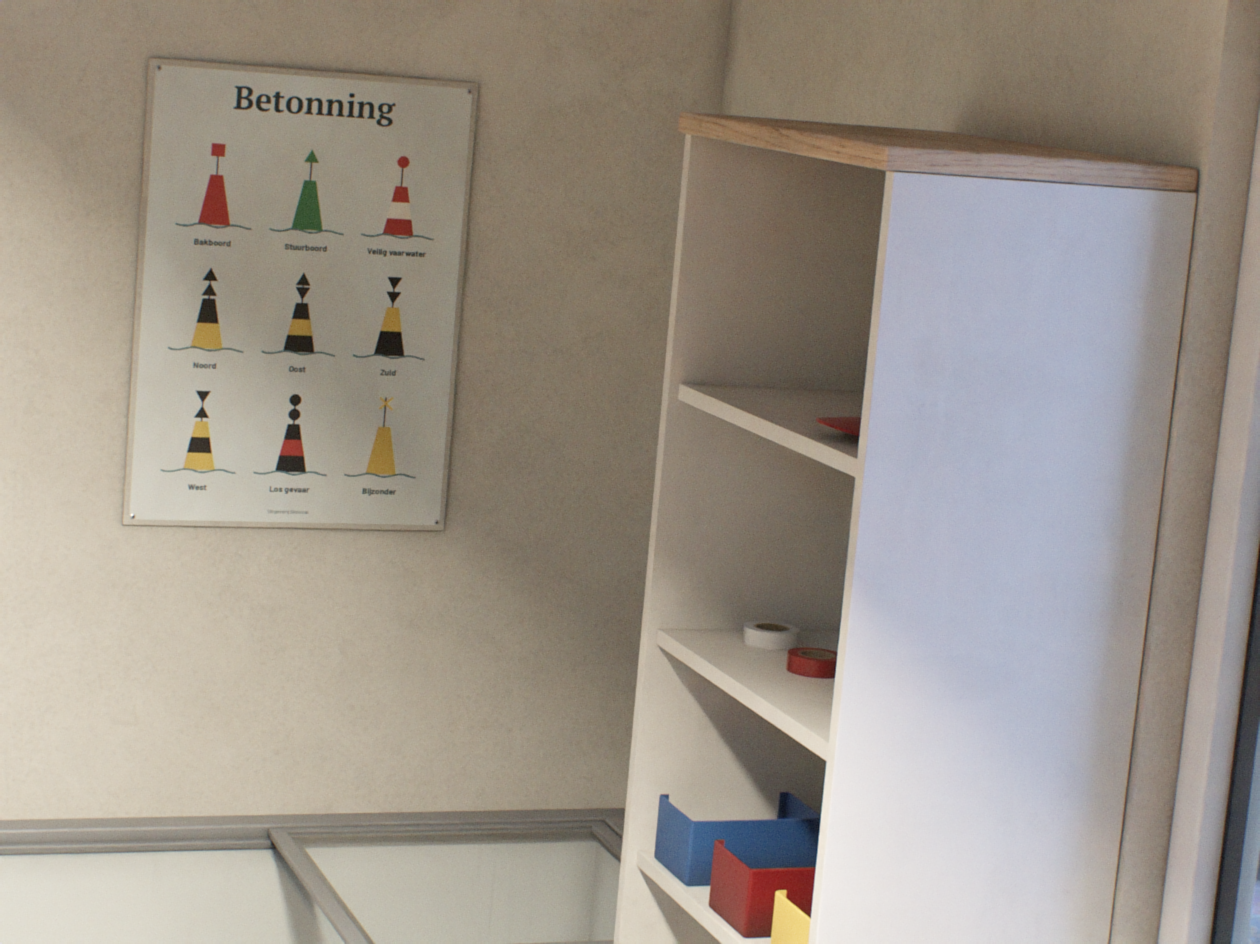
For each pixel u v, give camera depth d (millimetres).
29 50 3444
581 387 3776
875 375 2539
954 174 2531
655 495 3063
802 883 2855
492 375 3729
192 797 3690
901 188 2514
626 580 3851
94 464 3564
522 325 3731
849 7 3387
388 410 3679
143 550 3607
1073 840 2703
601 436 3799
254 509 3640
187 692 3661
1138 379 2635
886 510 2568
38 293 3501
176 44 3505
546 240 3721
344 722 3745
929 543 2589
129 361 3556
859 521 2560
